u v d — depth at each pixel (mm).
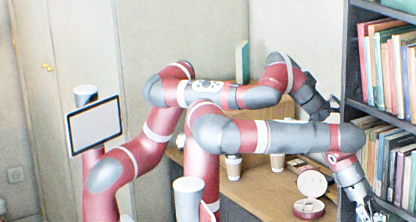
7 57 4164
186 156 2389
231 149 2205
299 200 3011
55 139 4078
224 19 3433
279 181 3211
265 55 3486
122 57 3217
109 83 3345
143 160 3003
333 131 2305
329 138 2294
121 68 3235
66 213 4272
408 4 2327
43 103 4069
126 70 3250
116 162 2923
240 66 3350
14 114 4301
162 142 3018
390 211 2744
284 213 2979
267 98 2536
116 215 3078
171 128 2978
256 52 3534
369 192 2490
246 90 2548
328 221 2929
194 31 3368
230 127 2188
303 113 3383
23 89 4233
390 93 2504
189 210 2214
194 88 2615
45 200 4501
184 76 2769
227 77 3554
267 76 2558
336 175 2493
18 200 4502
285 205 3034
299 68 2632
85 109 2855
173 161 3472
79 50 3501
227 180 3215
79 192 4016
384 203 2653
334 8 3035
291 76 2599
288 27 3297
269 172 3283
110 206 3025
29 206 4556
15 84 4243
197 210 2222
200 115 2237
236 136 2190
